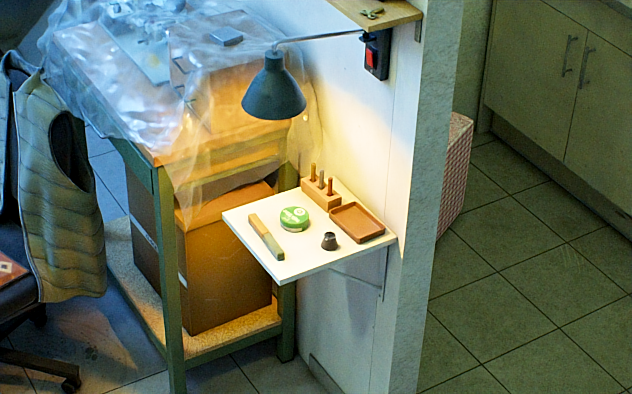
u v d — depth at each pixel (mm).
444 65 2320
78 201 2820
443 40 2277
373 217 2617
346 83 2590
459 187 3850
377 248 2572
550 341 3440
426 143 2425
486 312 3545
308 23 2668
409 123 2395
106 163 4163
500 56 4136
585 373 3325
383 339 2818
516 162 4263
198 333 3151
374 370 2921
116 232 3524
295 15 2715
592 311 3562
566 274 3714
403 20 2196
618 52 3559
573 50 3756
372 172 2608
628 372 3331
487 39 4189
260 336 3204
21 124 2814
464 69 4210
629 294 3639
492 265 3742
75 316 3460
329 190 2642
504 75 4150
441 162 2489
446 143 2462
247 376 3276
